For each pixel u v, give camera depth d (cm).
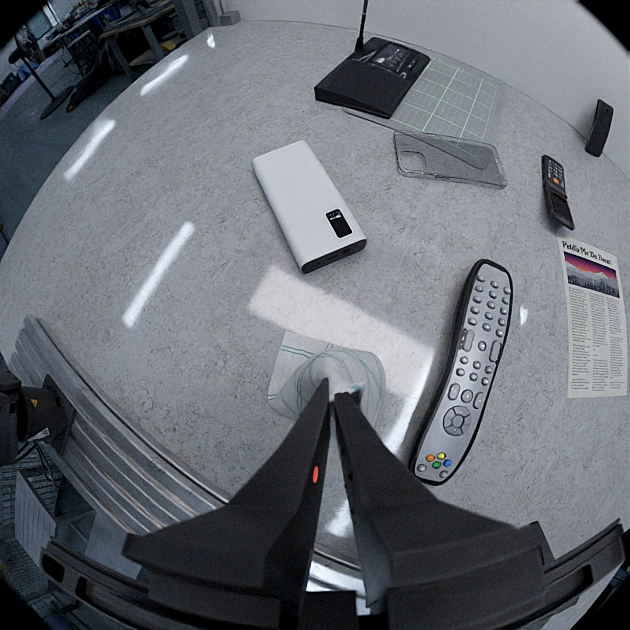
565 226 27.2
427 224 31.0
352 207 32.0
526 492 23.3
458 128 34.2
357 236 28.0
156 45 113.6
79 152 40.3
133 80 154.6
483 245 30.1
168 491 23.1
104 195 36.1
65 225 35.7
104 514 21.8
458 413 23.1
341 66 35.7
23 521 46.9
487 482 24.2
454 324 26.4
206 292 30.9
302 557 6.1
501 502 23.4
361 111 35.5
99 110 155.3
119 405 28.6
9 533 45.8
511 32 25.8
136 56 152.4
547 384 25.9
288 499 5.9
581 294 27.8
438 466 22.8
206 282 31.1
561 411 25.0
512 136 34.0
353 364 15.3
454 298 29.0
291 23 46.0
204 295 30.8
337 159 33.8
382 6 34.7
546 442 24.4
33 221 37.5
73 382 25.4
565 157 33.0
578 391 25.2
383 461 6.8
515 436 25.1
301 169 30.3
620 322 26.2
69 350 30.6
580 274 28.4
